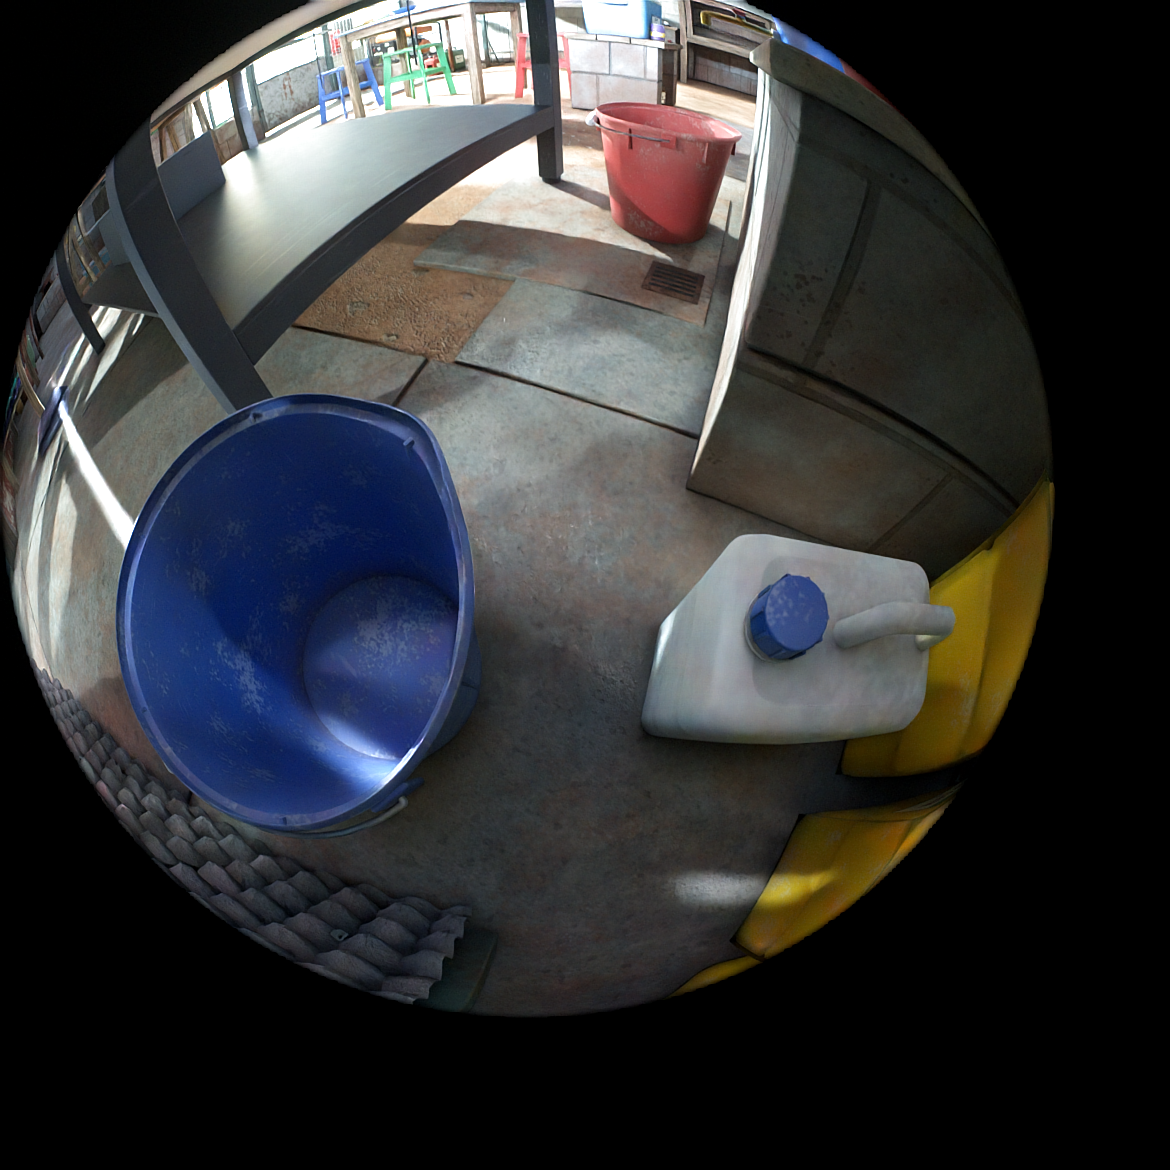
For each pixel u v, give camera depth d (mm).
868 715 184
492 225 848
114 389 759
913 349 230
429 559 412
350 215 483
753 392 361
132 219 197
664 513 514
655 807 355
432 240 856
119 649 194
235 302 412
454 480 552
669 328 665
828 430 346
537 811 363
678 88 2041
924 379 241
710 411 485
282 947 97
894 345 241
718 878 296
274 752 282
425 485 274
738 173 1047
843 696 192
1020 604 131
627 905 294
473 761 393
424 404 614
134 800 191
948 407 240
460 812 365
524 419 590
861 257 206
